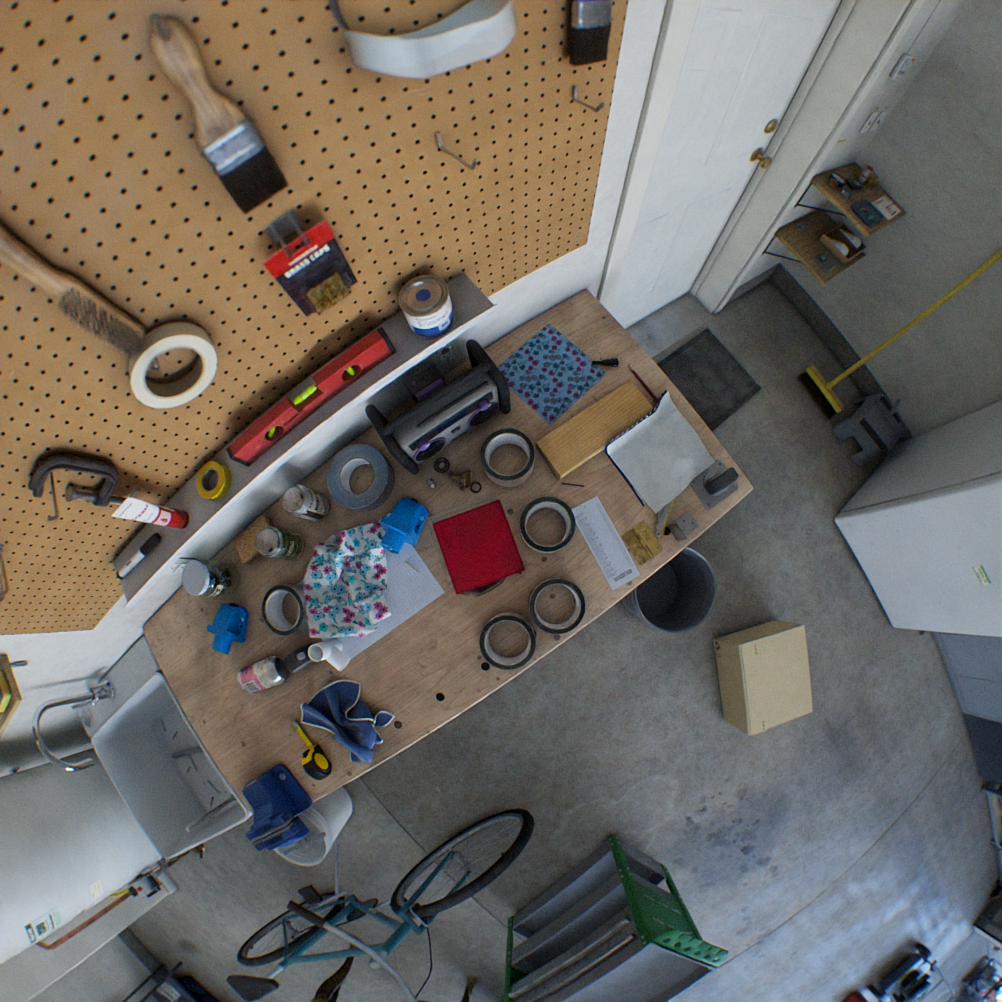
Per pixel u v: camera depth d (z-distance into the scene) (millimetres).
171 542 600
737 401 1912
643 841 1635
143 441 469
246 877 1560
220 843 1589
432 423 815
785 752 1688
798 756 1682
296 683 883
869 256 1380
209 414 538
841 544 1828
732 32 498
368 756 825
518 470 951
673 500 925
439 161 423
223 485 596
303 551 926
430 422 815
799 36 528
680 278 1767
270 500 928
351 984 1451
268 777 813
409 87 302
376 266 530
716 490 861
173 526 574
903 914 1442
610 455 953
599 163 576
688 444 940
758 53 580
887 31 370
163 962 1343
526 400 973
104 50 81
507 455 956
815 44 562
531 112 415
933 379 1449
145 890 781
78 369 303
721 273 1724
